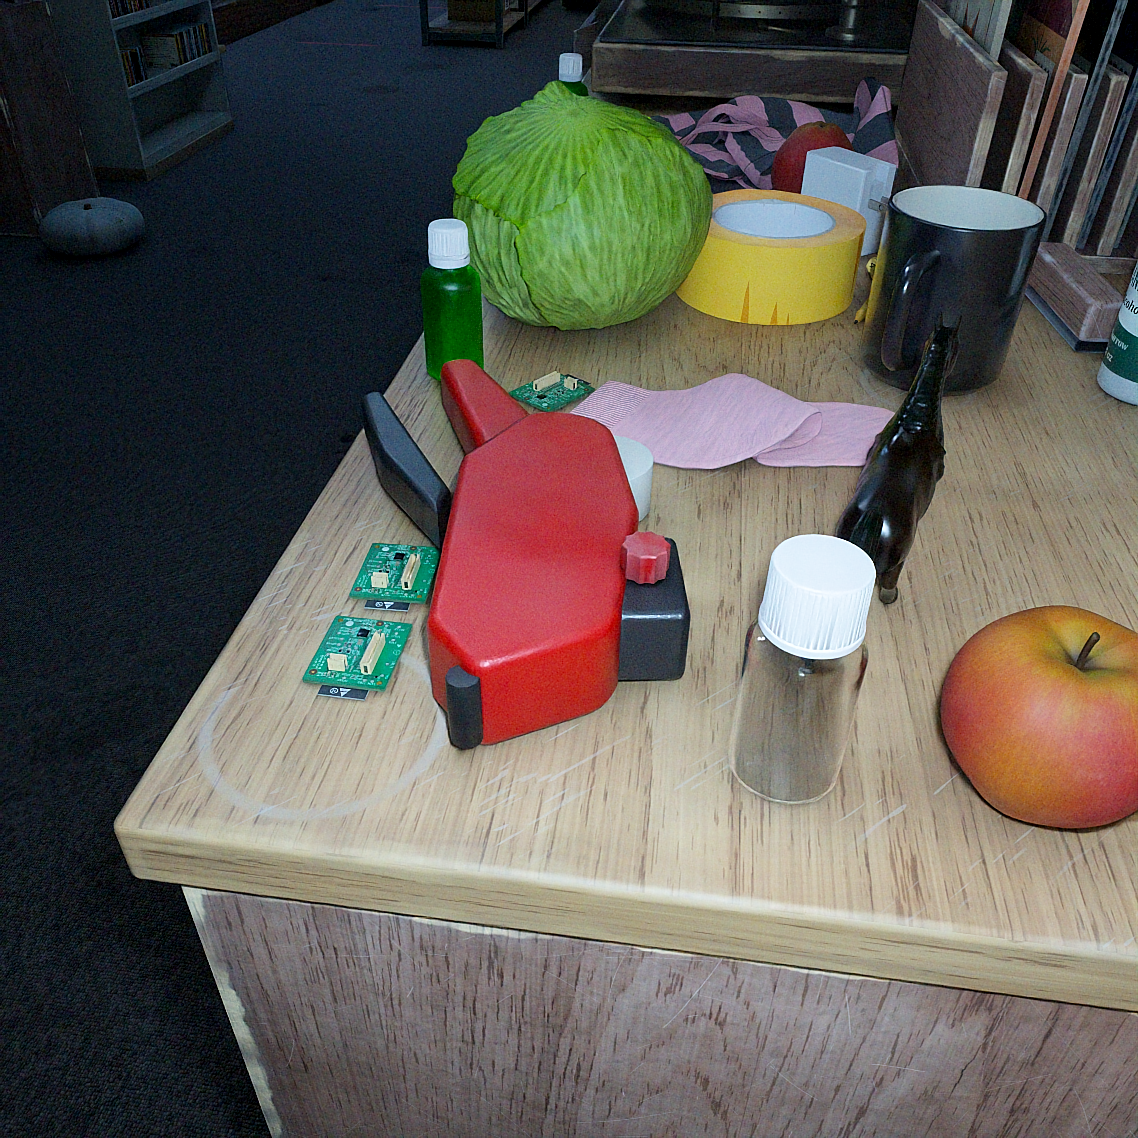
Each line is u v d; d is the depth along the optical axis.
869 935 0.297
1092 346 0.611
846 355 0.608
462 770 0.339
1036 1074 0.336
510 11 6.585
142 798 0.327
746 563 0.435
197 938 1.230
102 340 2.625
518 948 0.334
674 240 0.574
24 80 3.101
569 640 0.333
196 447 2.186
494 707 0.334
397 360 2.550
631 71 1.095
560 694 0.344
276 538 1.914
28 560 1.848
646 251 0.566
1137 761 0.279
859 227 0.646
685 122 1.011
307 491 2.049
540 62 5.723
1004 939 0.291
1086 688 0.283
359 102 4.861
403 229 3.365
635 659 0.360
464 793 0.331
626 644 0.356
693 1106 0.381
